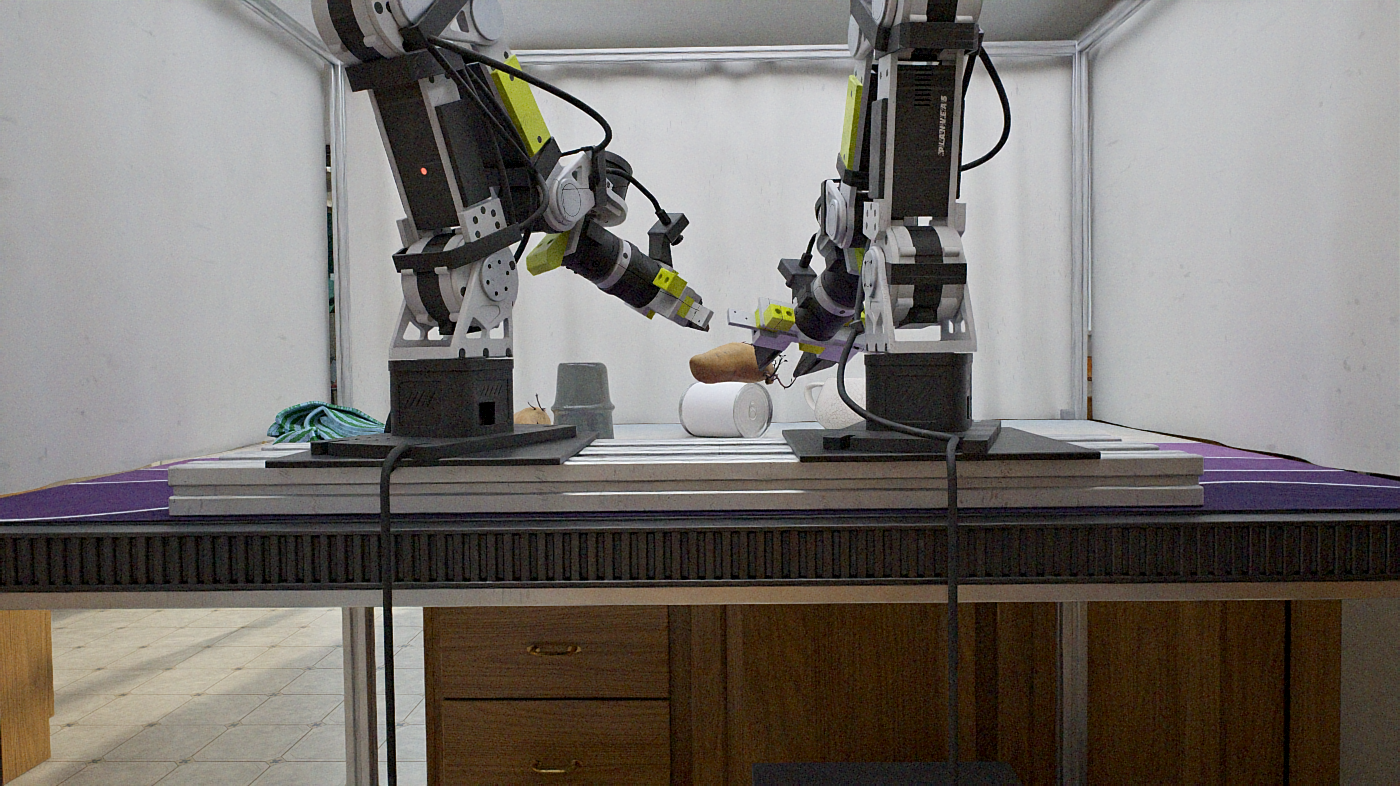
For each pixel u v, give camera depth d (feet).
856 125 2.970
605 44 14.628
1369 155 2.993
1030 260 5.345
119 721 8.610
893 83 2.625
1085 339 5.243
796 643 5.719
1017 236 5.327
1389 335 2.953
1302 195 3.389
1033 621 5.696
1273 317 3.568
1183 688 5.675
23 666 7.560
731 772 5.781
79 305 3.294
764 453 2.685
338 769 7.559
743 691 5.739
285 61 4.836
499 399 2.736
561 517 2.413
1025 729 5.692
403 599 2.458
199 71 4.021
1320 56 3.263
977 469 2.428
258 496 2.464
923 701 5.715
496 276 2.719
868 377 2.665
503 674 5.771
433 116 2.542
